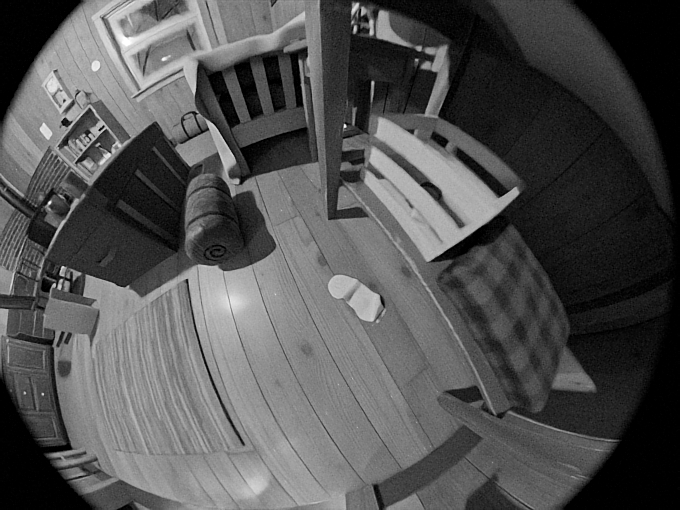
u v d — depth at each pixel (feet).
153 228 1.394
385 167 1.058
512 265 0.646
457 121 1.168
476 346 0.735
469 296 0.685
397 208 1.151
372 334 1.399
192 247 1.233
